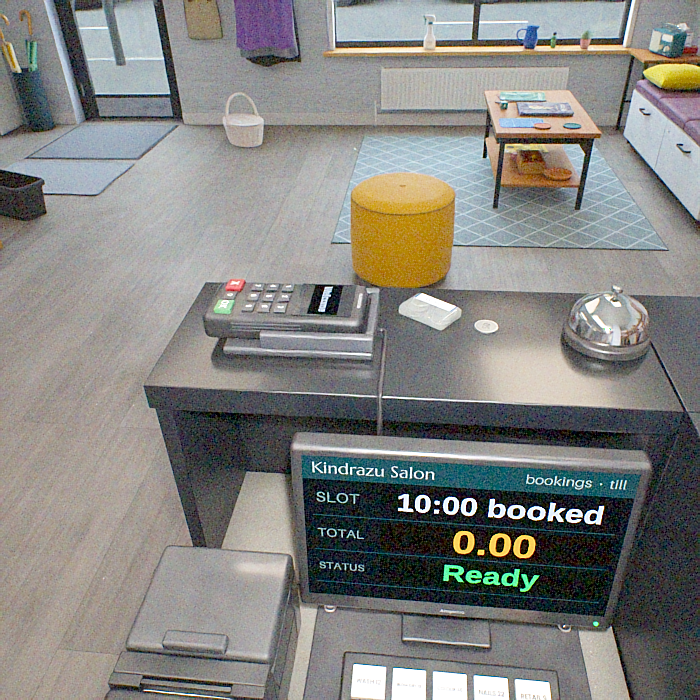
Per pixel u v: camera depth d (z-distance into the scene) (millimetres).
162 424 635
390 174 2850
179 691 543
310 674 667
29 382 2333
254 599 600
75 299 2837
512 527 555
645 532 624
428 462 533
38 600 1580
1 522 1790
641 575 630
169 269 3055
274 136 4852
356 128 4971
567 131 3273
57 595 1590
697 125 3269
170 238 3352
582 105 4792
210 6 4611
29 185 3497
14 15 4859
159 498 1848
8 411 2197
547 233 3261
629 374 586
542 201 3618
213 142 4766
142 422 2130
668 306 683
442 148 4474
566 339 627
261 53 4647
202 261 3117
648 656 604
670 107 3601
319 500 566
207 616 587
